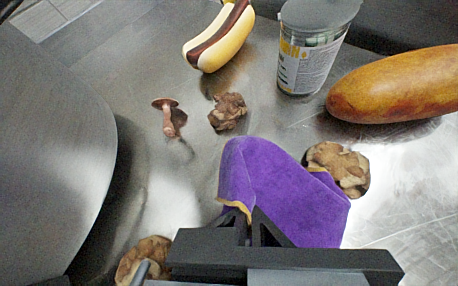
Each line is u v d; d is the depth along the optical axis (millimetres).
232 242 69
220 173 173
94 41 392
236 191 118
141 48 349
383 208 140
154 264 144
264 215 108
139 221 184
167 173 203
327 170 144
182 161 205
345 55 219
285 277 57
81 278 172
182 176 196
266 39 270
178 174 199
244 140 149
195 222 170
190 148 211
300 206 138
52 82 145
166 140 226
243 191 117
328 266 56
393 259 54
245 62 257
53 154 127
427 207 134
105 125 187
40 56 150
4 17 111
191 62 226
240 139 152
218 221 97
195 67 244
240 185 119
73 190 139
